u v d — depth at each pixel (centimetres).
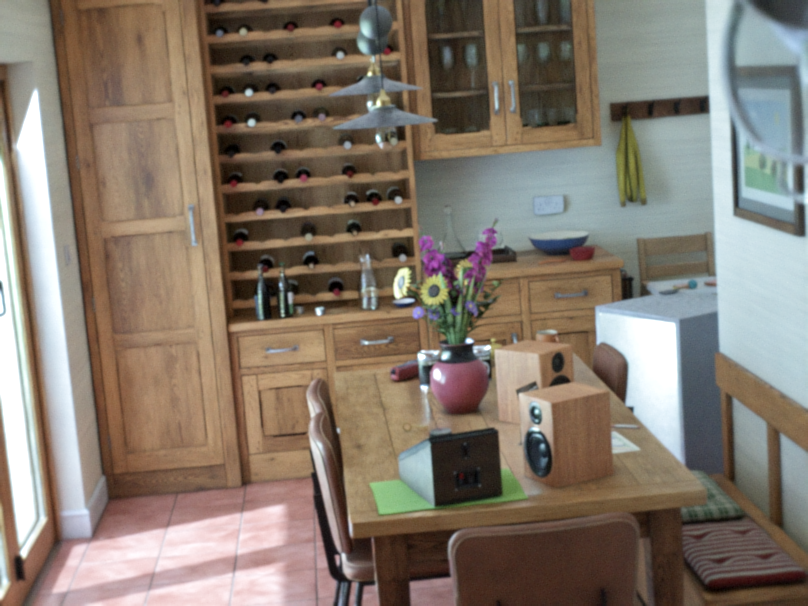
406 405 468.4
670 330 535.1
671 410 541.4
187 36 624.6
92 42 623.0
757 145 116.6
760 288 418.5
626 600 325.7
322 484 409.3
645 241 699.8
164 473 654.8
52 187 590.5
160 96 628.7
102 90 626.5
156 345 645.4
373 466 399.5
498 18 659.4
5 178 562.6
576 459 368.7
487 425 435.2
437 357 490.3
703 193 713.1
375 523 351.8
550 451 366.4
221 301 644.1
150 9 622.5
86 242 635.6
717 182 453.4
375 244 695.7
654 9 696.9
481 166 703.0
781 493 414.7
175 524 610.4
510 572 318.6
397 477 387.0
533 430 372.1
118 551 580.6
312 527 592.4
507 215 707.8
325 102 683.1
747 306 432.8
